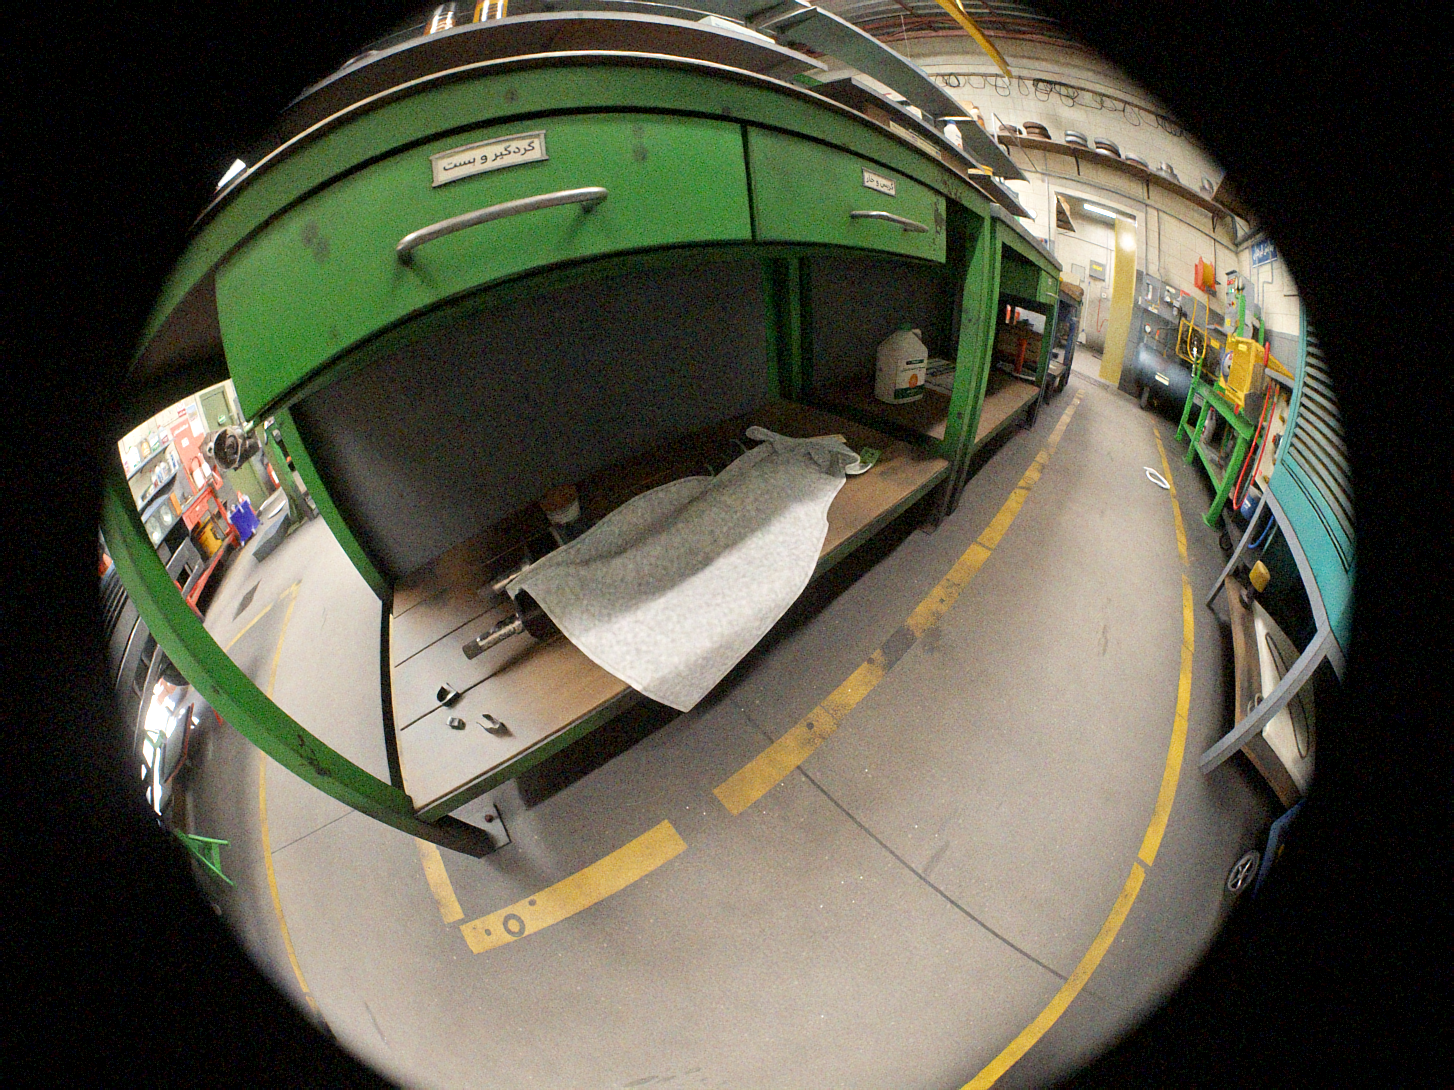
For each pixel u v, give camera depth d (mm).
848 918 380
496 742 427
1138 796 349
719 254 385
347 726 620
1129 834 303
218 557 1313
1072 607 733
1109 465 1247
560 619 517
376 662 785
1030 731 544
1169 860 197
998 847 405
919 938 327
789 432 1021
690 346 952
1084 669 603
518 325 659
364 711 662
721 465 794
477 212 125
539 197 141
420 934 293
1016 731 553
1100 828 347
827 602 853
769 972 326
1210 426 1129
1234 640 354
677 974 328
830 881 432
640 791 571
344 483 547
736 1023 256
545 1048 175
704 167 210
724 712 679
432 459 677
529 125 119
